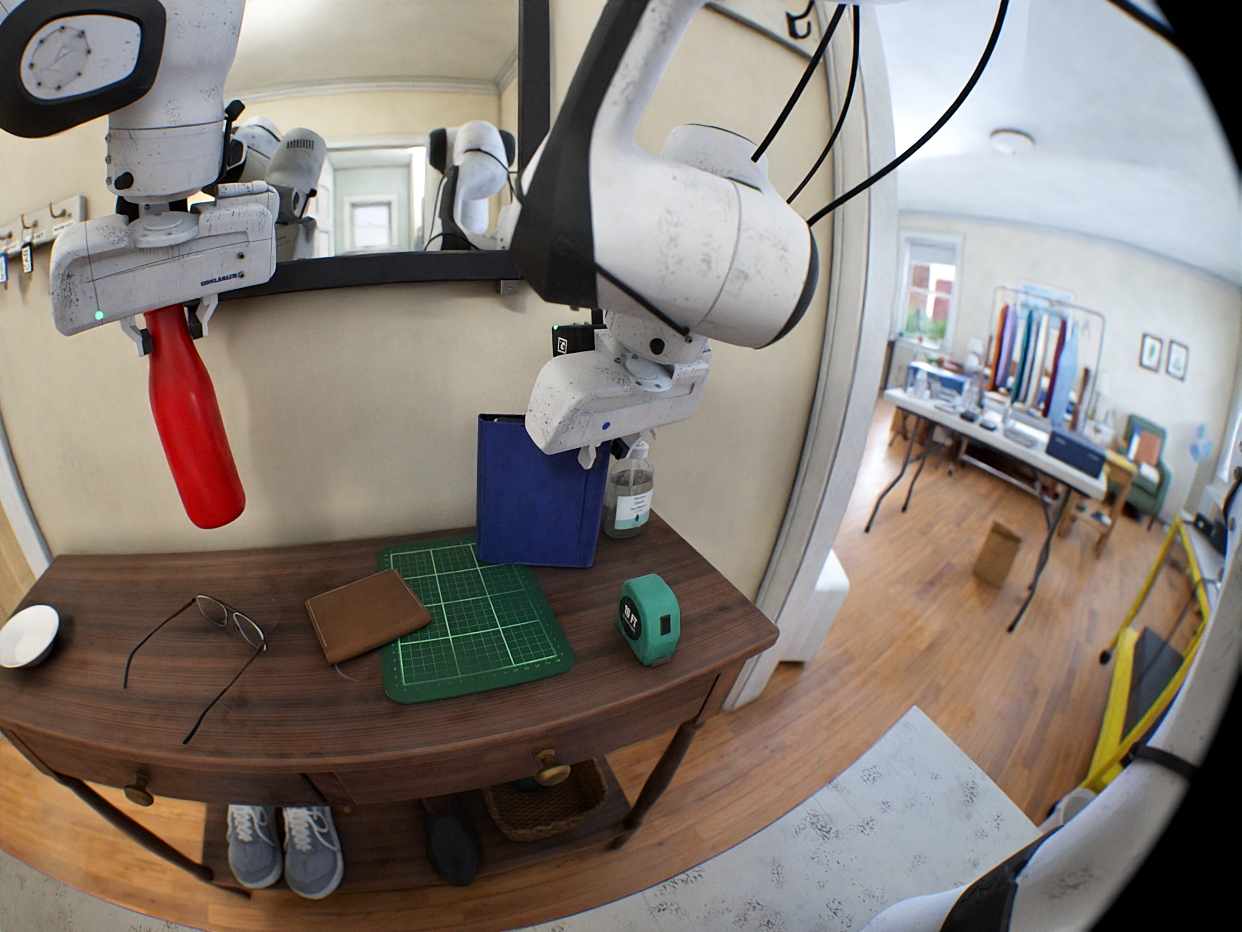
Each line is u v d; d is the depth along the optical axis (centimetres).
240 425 46.2
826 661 108.7
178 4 11.2
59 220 28.3
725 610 41.0
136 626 32.9
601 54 13.9
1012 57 52.4
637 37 12.9
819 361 71.0
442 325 49.8
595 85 14.9
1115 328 129.0
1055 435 78.9
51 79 7.8
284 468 49.6
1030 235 215.0
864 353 63.7
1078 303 172.9
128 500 43.6
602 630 39.8
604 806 63.6
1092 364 166.0
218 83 17.9
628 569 48.9
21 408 33.8
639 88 14.7
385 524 56.2
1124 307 112.2
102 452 40.5
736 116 50.1
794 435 75.1
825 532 78.3
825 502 74.0
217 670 30.8
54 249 16.7
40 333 32.6
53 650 25.1
